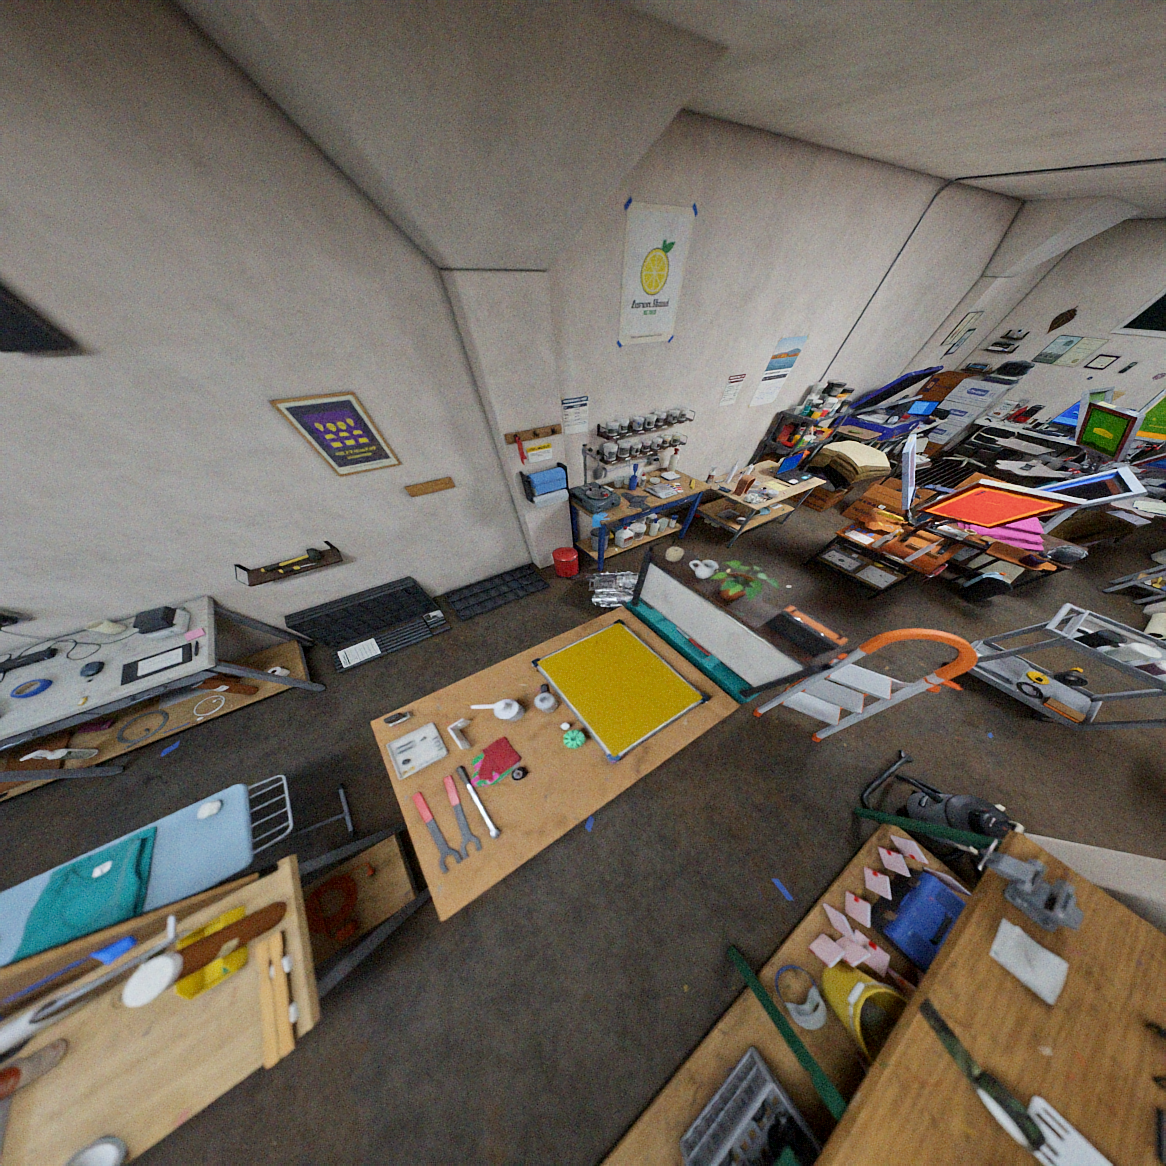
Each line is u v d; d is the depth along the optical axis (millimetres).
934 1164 718
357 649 2505
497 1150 1126
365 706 2226
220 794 1197
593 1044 1283
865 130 1413
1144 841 1777
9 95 721
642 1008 1347
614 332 1837
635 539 3317
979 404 4512
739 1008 1243
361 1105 1181
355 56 697
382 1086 1209
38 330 912
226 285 1062
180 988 833
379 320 1311
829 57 929
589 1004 1351
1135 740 2163
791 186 1692
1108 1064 814
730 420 3081
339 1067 1236
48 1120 735
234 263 1036
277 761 1975
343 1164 1104
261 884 1016
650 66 877
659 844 1728
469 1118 1167
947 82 1037
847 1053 1177
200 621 1732
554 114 899
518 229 1153
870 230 2160
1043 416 4604
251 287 1090
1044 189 2323
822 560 3207
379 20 667
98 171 828
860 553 2838
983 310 3607
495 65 778
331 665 2443
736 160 1484
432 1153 1120
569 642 1724
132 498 1365
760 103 1203
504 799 1218
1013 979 909
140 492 1363
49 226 851
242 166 917
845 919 1333
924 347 3843
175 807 1802
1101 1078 799
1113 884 1260
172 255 971
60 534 1341
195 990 853
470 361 1568
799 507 4176
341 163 958
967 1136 742
